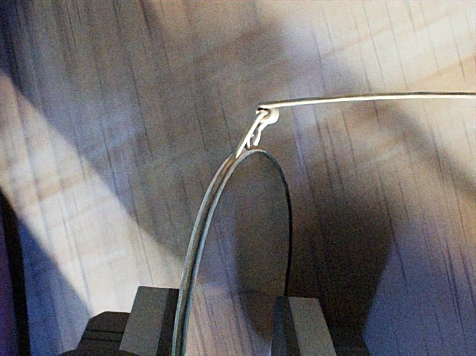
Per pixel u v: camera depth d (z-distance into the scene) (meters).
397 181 0.169
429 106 0.167
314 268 0.174
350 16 0.170
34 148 0.188
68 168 0.186
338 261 0.173
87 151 0.185
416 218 0.169
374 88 0.169
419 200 0.168
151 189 0.182
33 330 0.190
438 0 0.165
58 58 0.185
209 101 0.178
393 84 0.168
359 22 0.169
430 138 0.167
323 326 0.150
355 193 0.171
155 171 0.181
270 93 0.174
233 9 0.175
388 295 0.171
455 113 0.166
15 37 0.188
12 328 0.182
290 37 0.173
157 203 0.181
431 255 0.168
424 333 0.169
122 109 0.182
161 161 0.181
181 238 0.181
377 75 0.169
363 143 0.170
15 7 0.187
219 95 0.177
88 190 0.185
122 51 0.182
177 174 0.180
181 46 0.179
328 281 0.173
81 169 0.185
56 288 0.188
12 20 0.188
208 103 0.178
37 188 0.188
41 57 0.186
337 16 0.170
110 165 0.184
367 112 0.170
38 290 0.189
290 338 0.143
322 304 0.174
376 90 0.169
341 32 0.170
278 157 0.175
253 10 0.174
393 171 0.169
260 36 0.174
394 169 0.169
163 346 0.135
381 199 0.170
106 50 0.183
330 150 0.172
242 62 0.176
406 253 0.169
